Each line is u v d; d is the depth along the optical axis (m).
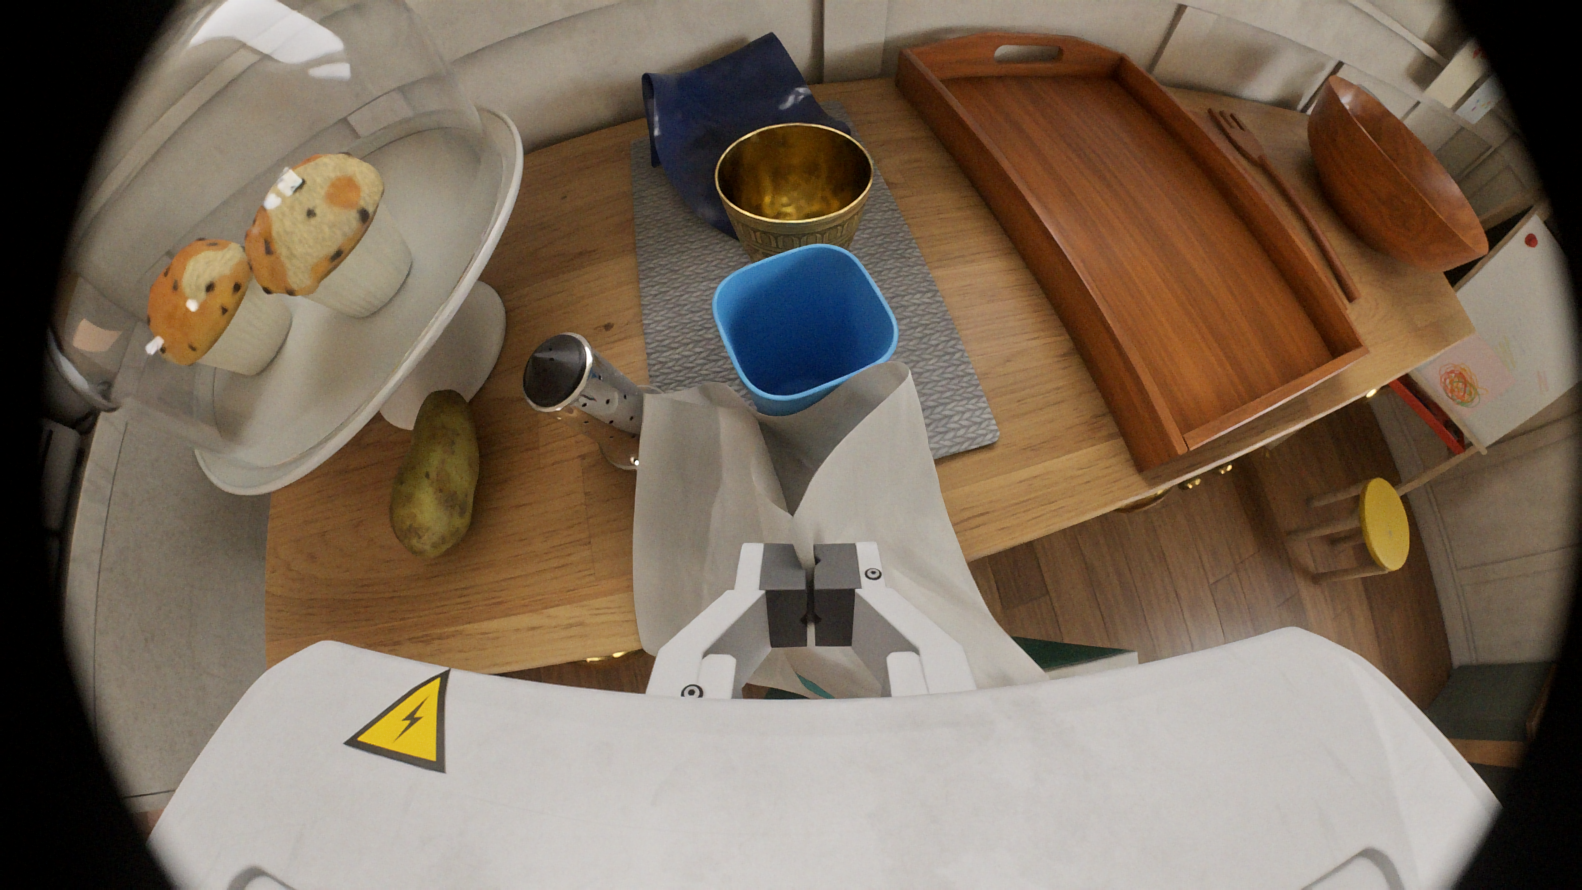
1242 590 1.019
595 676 0.977
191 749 0.241
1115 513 1.102
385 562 0.240
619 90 0.355
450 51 0.253
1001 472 0.261
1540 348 0.402
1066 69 0.391
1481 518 0.780
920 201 0.331
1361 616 0.962
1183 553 1.061
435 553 0.218
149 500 0.274
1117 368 0.254
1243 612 0.999
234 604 0.373
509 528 0.249
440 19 0.227
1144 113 0.385
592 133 0.369
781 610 0.092
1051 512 0.253
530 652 0.226
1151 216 0.326
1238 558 1.050
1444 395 0.663
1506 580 0.669
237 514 0.410
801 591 0.089
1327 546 1.047
